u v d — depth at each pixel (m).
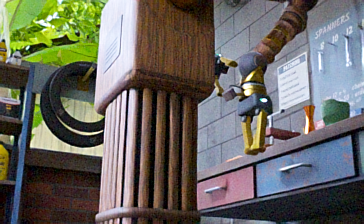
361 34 2.272
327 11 2.543
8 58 3.052
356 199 1.728
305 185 1.569
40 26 5.386
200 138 3.569
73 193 3.101
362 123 1.372
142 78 1.165
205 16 1.305
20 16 5.096
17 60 2.817
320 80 2.480
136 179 1.154
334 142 1.483
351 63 2.302
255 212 2.109
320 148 1.534
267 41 1.230
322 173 1.508
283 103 2.748
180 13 1.272
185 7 1.265
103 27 1.463
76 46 5.404
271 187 1.726
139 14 1.204
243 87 1.176
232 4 3.334
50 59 5.552
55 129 2.957
